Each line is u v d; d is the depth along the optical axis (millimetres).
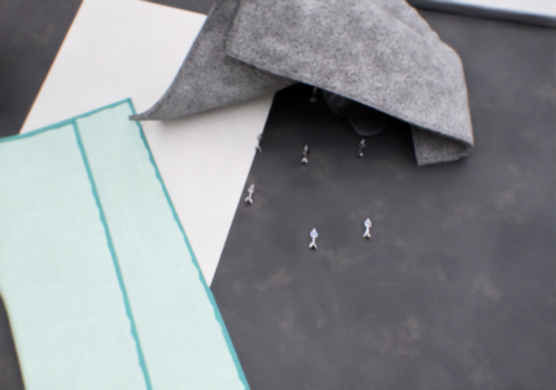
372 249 617
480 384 574
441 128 619
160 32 701
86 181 639
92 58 690
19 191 633
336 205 633
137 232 622
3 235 611
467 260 613
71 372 576
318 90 677
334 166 647
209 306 597
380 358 582
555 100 672
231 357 582
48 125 662
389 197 635
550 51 692
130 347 584
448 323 593
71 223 624
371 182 641
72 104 671
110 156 650
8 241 609
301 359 582
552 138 657
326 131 660
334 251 617
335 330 591
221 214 630
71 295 599
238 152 652
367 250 617
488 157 650
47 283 600
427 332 590
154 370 578
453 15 708
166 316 594
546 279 607
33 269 602
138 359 580
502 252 616
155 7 713
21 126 663
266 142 656
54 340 581
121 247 617
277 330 591
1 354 585
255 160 649
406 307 598
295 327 592
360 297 601
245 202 634
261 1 583
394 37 605
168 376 576
